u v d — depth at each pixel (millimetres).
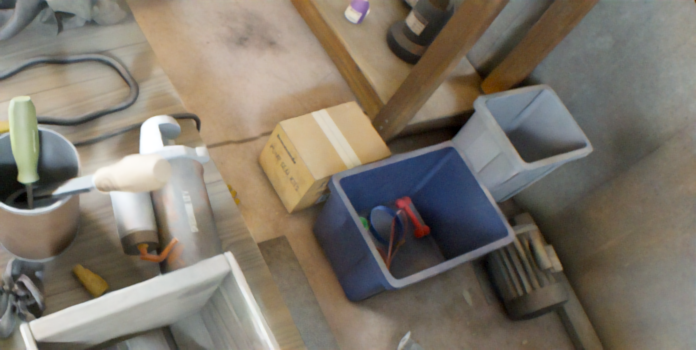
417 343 1369
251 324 486
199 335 610
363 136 1450
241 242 665
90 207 683
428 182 1499
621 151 1185
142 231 583
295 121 1465
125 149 718
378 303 1467
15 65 760
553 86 1344
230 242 665
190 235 580
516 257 1356
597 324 1385
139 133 729
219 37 1857
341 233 1374
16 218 549
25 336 465
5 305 605
